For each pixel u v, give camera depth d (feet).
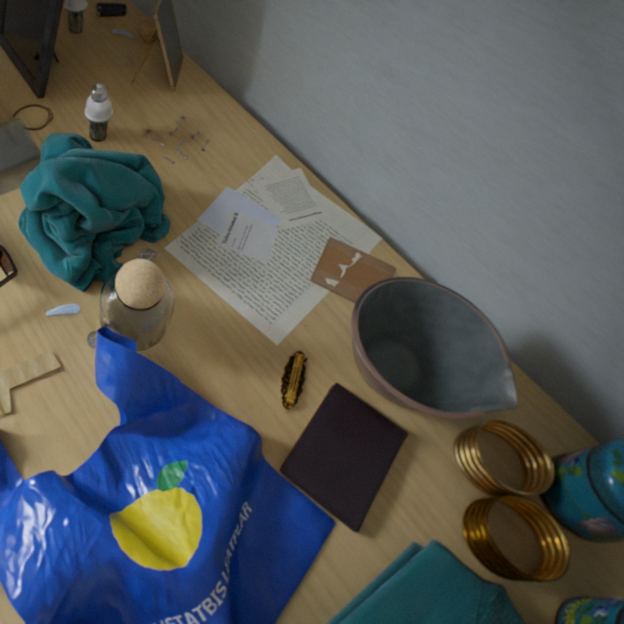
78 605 1.639
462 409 1.852
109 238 2.493
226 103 3.185
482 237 2.271
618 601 1.622
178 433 2.066
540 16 1.761
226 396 2.166
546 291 2.126
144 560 1.646
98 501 1.888
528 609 1.773
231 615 1.651
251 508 1.913
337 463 1.977
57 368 2.211
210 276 2.490
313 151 2.946
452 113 2.160
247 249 2.576
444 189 2.335
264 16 2.848
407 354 2.246
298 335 2.328
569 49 1.729
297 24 2.673
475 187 2.206
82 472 1.984
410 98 2.296
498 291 2.311
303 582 1.804
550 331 2.180
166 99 3.195
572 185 1.886
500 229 2.186
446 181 2.310
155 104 3.168
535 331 2.238
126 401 1.964
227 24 3.134
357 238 2.632
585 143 1.798
